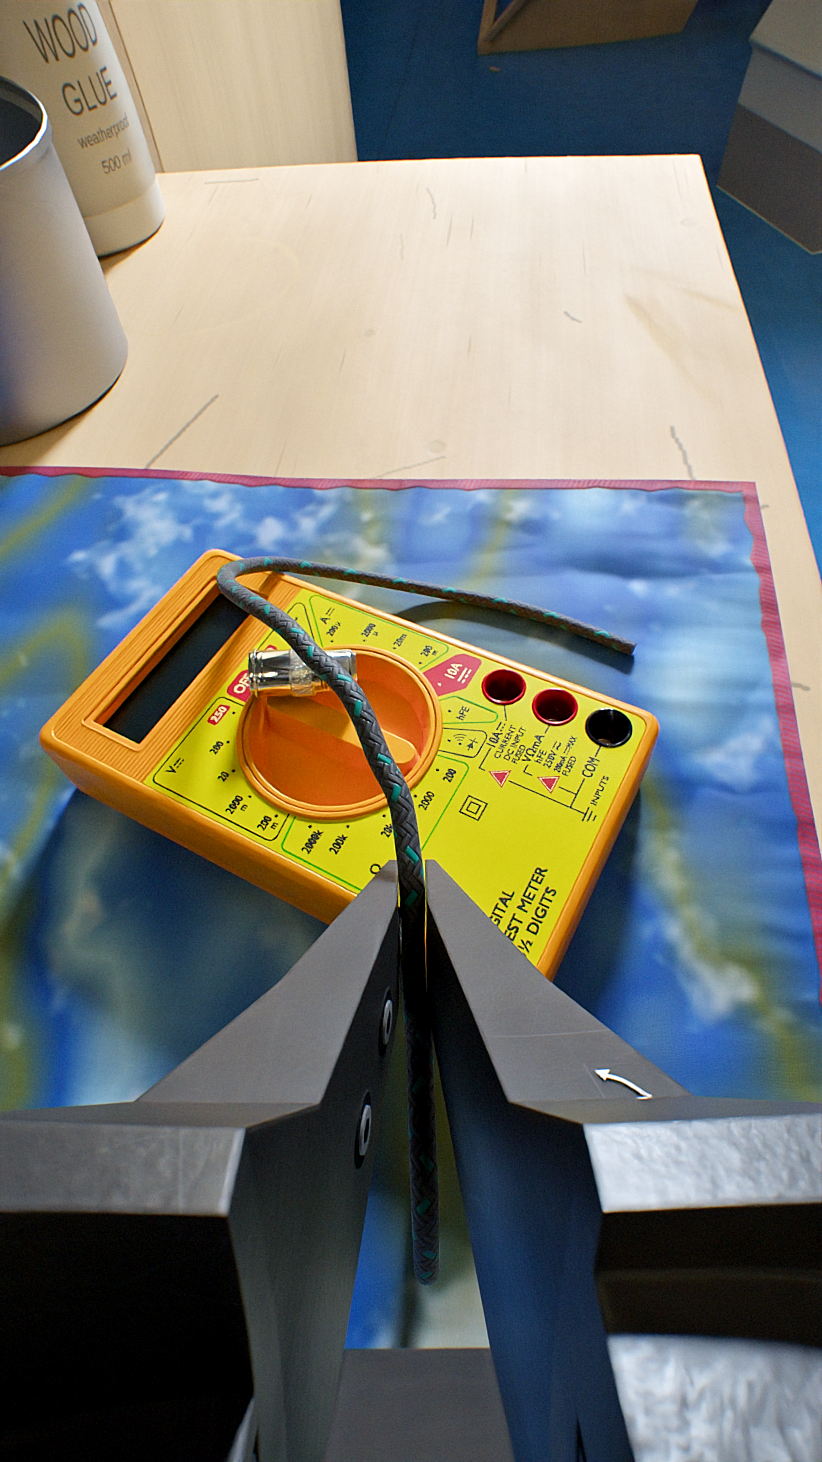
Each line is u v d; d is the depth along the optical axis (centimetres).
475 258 33.3
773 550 22.8
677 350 28.6
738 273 179.9
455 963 9.1
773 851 17.6
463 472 25.6
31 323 25.4
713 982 16.1
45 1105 15.5
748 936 16.6
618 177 37.3
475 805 16.0
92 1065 15.9
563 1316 5.4
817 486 137.7
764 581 22.0
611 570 22.6
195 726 17.5
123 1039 16.2
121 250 36.1
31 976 17.1
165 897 17.9
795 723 19.4
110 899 18.0
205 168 55.9
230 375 29.6
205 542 24.4
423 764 16.5
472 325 30.3
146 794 16.7
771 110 181.9
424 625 22.0
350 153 102.3
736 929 16.7
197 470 26.5
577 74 258.9
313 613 19.2
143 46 46.5
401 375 28.8
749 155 191.4
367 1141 9.0
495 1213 7.6
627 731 16.8
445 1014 9.8
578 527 23.7
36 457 27.6
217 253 35.3
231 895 17.8
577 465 25.4
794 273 178.8
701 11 274.7
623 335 29.3
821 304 170.8
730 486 24.3
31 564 24.4
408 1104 10.7
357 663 18.5
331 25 89.4
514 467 25.5
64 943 17.5
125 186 34.3
